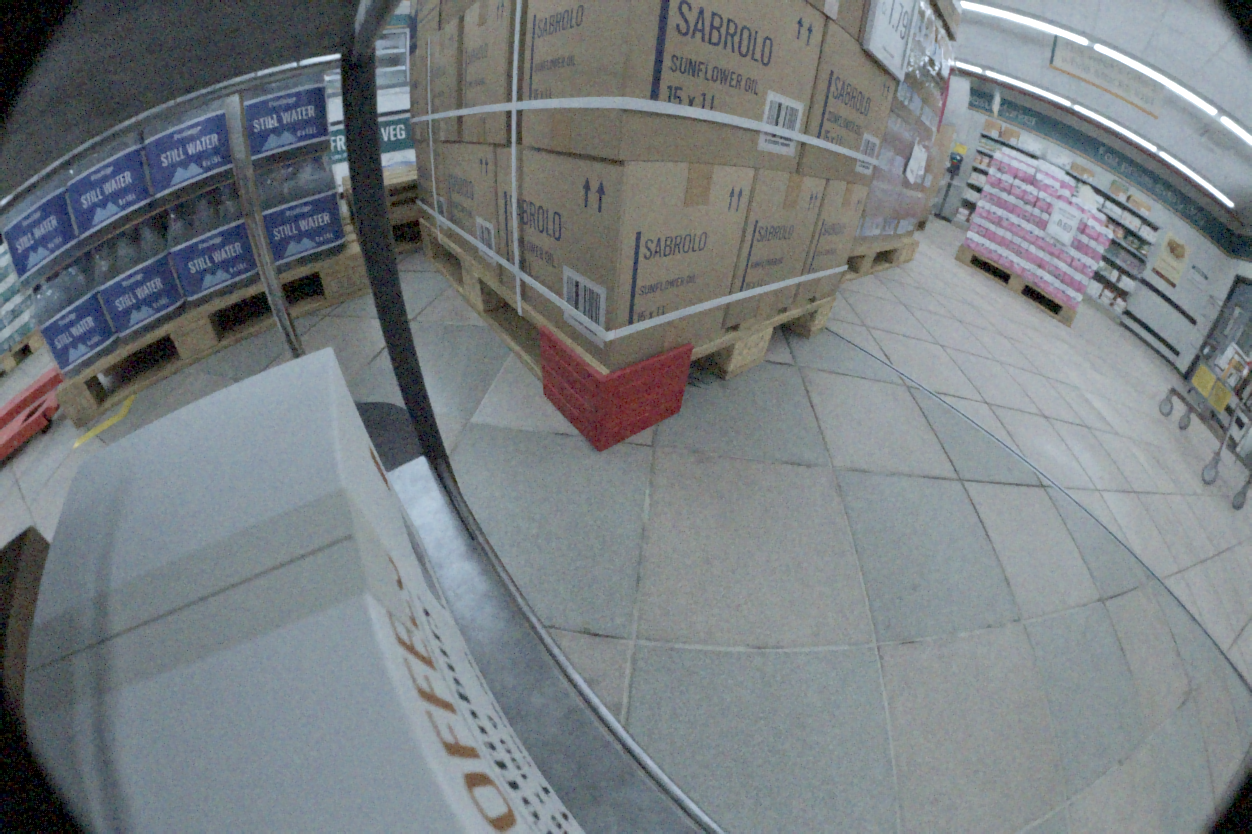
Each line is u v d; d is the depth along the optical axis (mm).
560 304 608
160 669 51
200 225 658
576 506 576
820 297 964
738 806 284
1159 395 1570
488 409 714
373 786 58
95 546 63
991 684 363
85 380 409
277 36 82
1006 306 1923
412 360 324
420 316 957
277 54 104
